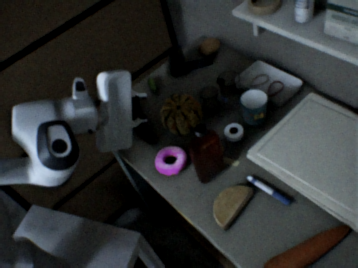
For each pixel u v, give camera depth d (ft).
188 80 4.439
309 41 2.953
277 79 4.107
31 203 4.948
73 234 4.083
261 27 3.542
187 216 3.273
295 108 3.668
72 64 4.275
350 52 2.760
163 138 3.926
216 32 4.713
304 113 3.600
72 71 4.322
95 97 4.748
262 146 3.456
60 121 2.496
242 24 4.194
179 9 5.056
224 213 3.103
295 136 3.448
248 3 3.337
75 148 2.466
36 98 4.190
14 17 3.581
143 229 6.419
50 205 5.203
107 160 5.511
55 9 3.810
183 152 3.616
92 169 5.395
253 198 3.240
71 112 2.576
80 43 4.204
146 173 3.675
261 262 2.870
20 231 4.265
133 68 4.924
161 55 5.144
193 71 4.526
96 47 4.373
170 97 4.315
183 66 4.511
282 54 3.991
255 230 3.048
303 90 3.929
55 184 2.681
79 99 2.634
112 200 6.091
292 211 3.083
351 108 3.637
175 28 5.498
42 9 3.721
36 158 2.393
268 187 3.217
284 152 3.361
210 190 3.388
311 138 3.393
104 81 2.682
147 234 6.340
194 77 4.450
